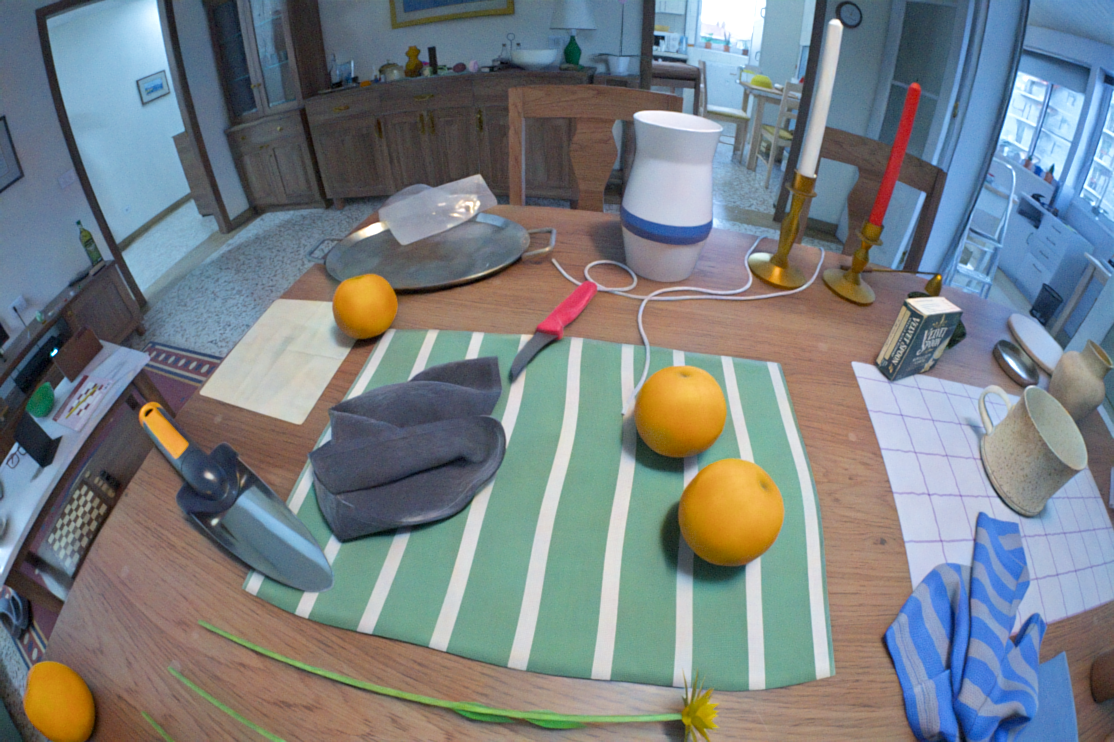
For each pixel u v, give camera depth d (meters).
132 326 1.602
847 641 0.207
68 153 1.074
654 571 0.258
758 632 0.221
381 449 0.294
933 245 1.663
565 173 2.164
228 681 0.182
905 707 0.162
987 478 0.279
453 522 0.285
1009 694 0.113
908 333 0.342
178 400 1.353
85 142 1.992
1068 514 0.223
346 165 2.320
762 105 2.833
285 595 0.233
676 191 0.416
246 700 0.176
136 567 0.224
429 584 0.250
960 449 0.308
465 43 2.042
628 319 0.450
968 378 0.383
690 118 0.429
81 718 0.098
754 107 3.725
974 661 0.149
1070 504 0.230
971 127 1.160
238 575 0.241
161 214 3.288
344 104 2.014
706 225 0.448
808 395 0.370
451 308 0.466
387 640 0.223
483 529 0.282
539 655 0.219
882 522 0.268
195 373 1.469
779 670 0.200
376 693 0.197
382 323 0.406
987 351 0.422
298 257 2.160
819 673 0.194
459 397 0.342
